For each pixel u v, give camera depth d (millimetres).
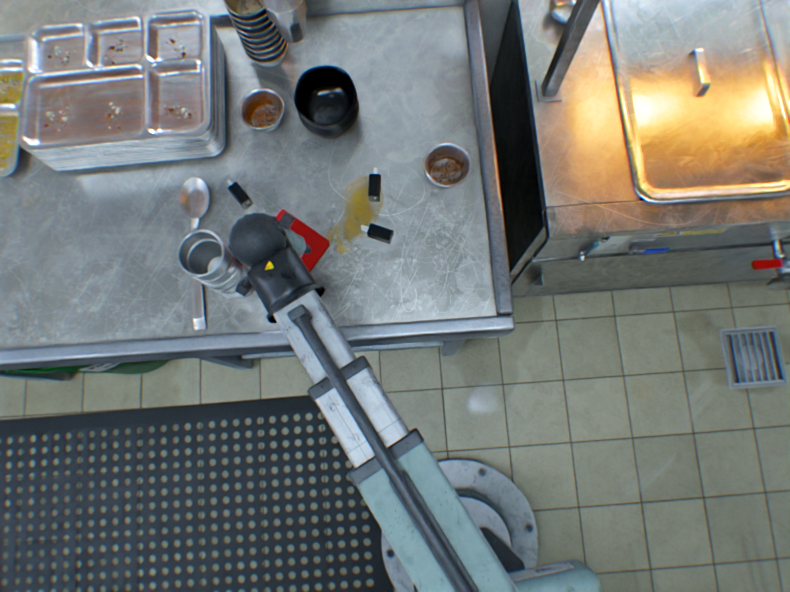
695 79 1152
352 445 681
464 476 1816
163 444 1904
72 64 1113
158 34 1122
